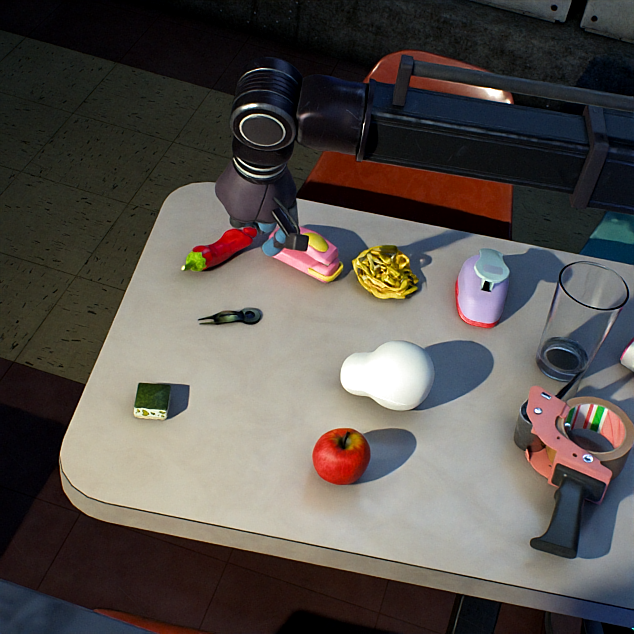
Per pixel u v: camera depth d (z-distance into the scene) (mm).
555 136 1036
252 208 1149
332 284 1500
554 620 1881
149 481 1215
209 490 1218
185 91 3124
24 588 281
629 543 1245
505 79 1013
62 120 2938
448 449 1311
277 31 3376
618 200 1059
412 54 1859
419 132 1033
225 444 1269
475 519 1240
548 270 1588
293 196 1177
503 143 1034
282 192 1152
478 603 1378
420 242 1595
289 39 3380
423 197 1975
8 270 2484
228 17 3392
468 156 1048
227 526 1186
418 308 1488
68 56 3174
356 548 1188
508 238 1919
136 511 1189
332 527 1204
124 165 2831
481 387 1395
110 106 3017
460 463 1297
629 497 1295
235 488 1225
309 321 1440
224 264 1499
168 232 1532
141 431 1265
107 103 3026
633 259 1985
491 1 3240
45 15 3323
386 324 1456
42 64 3124
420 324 1465
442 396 1374
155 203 2734
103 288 2484
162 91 3108
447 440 1321
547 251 1621
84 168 2798
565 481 1246
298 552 1199
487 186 1906
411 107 1037
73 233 2608
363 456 1220
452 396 1376
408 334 1448
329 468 1213
